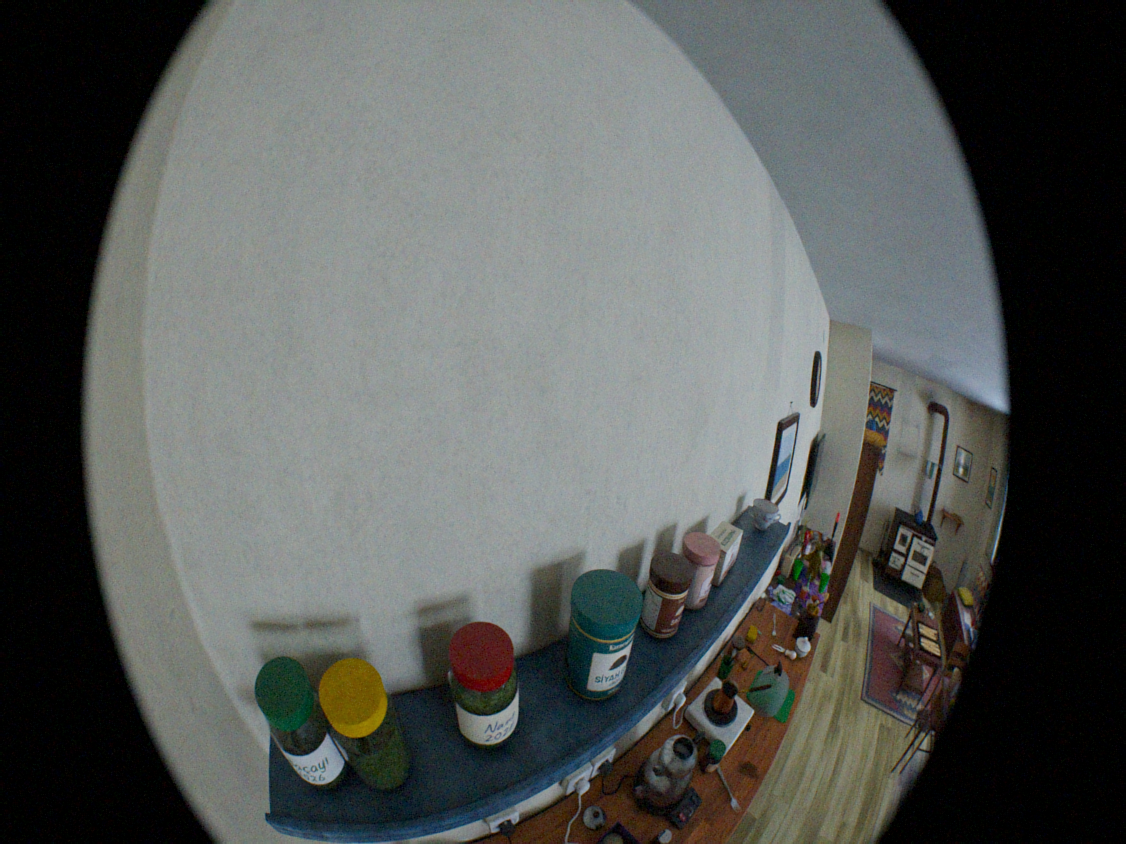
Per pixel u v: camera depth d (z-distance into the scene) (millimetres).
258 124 124
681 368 488
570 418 378
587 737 287
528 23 243
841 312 1550
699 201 458
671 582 408
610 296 380
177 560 116
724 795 510
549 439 367
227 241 138
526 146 284
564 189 318
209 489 156
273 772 115
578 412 383
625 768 700
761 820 658
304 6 94
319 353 218
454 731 277
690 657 375
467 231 273
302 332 205
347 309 226
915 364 1435
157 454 100
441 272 268
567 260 338
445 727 279
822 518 2007
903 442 2039
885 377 2361
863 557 2533
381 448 265
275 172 154
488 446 326
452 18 200
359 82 175
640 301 410
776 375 832
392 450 271
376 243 229
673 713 871
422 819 162
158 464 101
